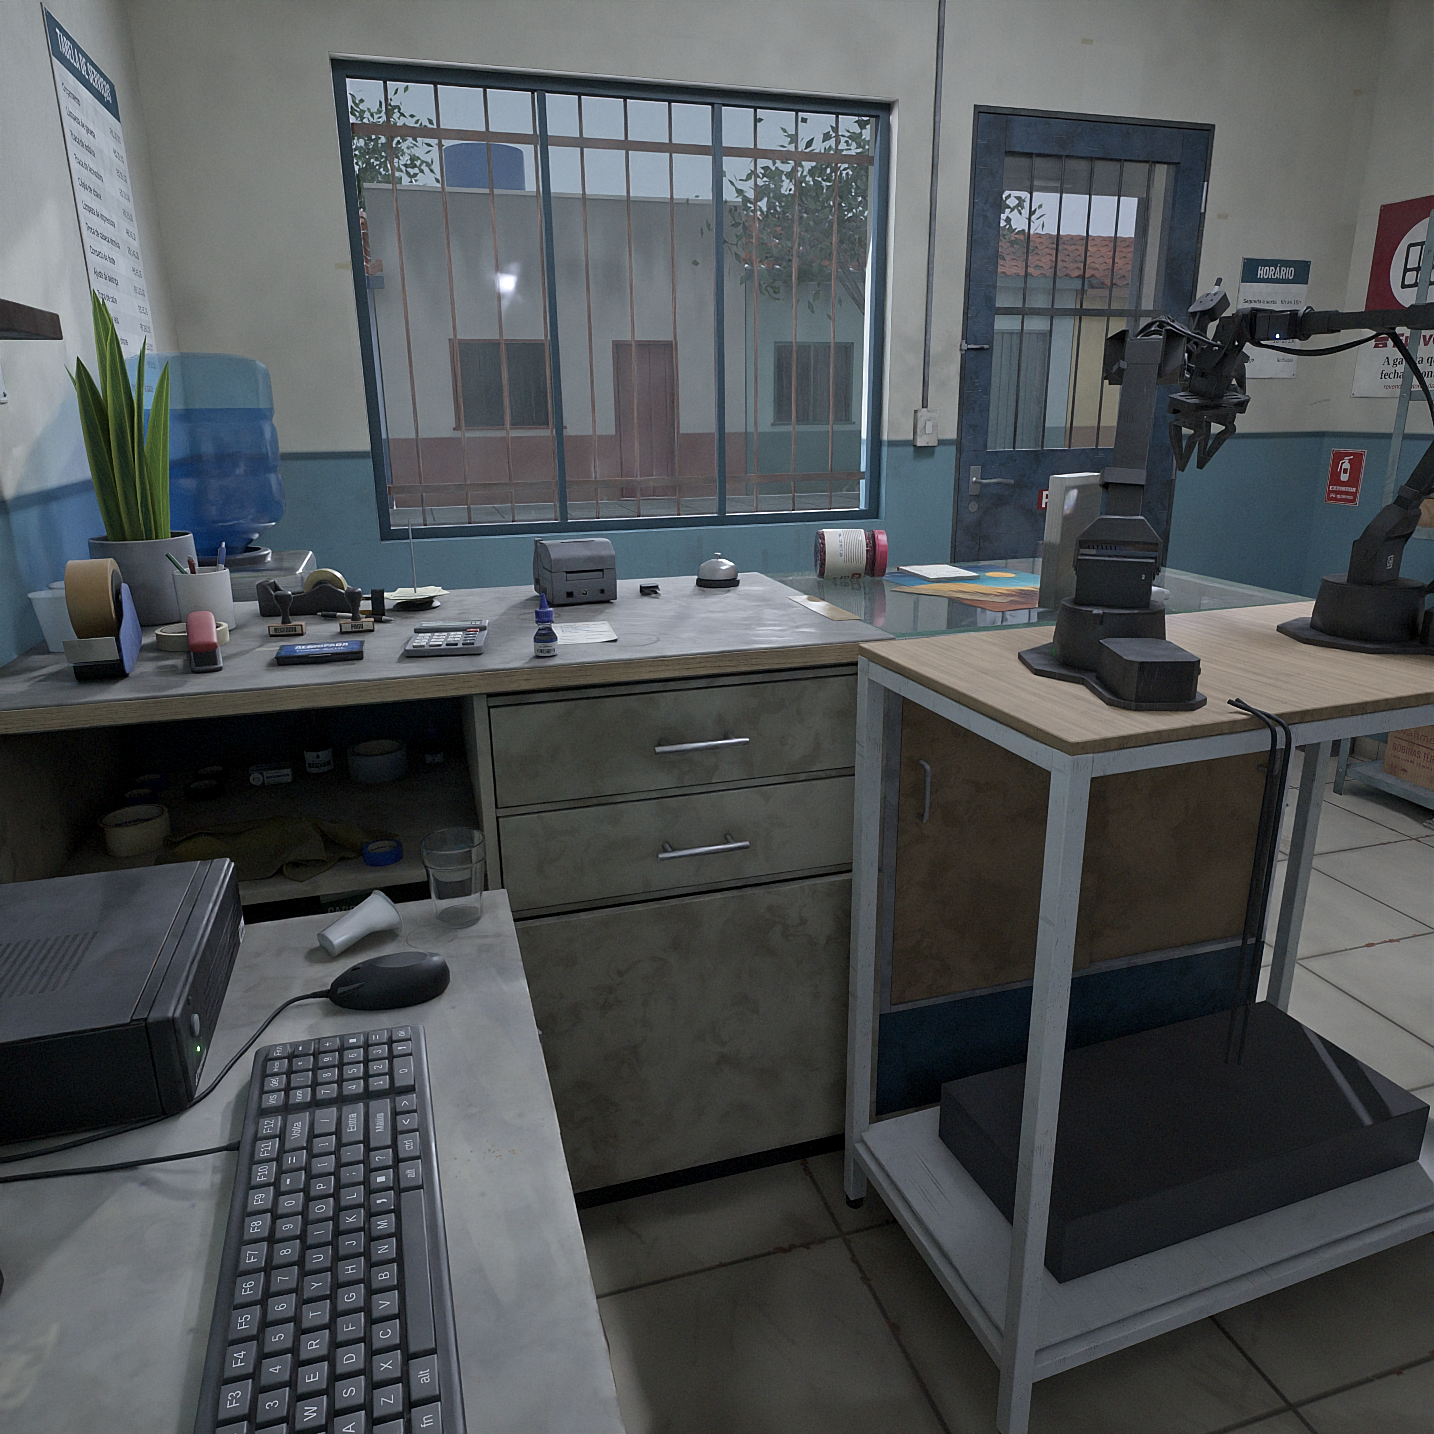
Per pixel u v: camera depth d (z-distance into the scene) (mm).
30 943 883
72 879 1002
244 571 1976
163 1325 619
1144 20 3219
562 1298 635
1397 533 1384
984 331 3344
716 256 3088
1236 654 1369
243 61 2569
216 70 2558
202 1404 548
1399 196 3481
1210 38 3299
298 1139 740
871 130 3249
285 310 2742
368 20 2623
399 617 1674
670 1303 1522
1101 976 1834
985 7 3066
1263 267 3576
